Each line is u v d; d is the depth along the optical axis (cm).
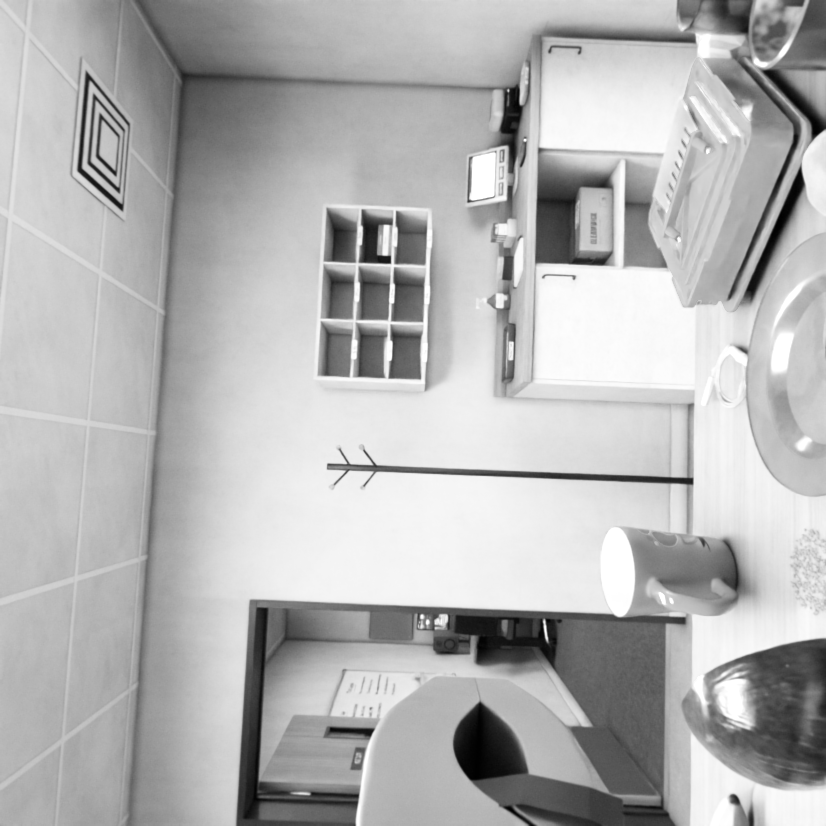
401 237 344.0
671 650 346.2
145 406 321.2
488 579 331.4
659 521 334.2
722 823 61.3
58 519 247.2
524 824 16.7
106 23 267.8
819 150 43.8
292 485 334.4
